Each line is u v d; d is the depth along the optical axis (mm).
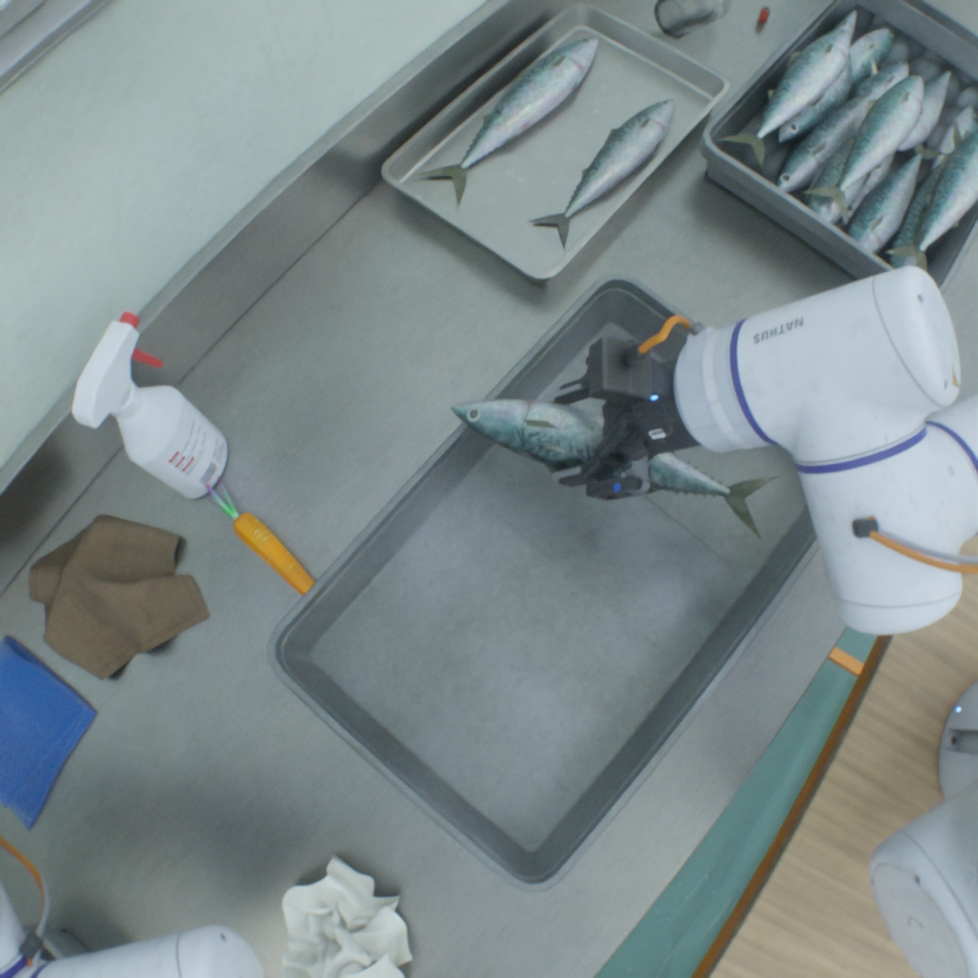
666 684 740
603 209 886
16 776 693
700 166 912
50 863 680
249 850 693
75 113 501
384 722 729
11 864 677
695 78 933
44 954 642
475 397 822
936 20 940
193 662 743
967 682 714
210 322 804
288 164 769
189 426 693
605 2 997
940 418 509
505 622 756
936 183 824
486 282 861
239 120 662
